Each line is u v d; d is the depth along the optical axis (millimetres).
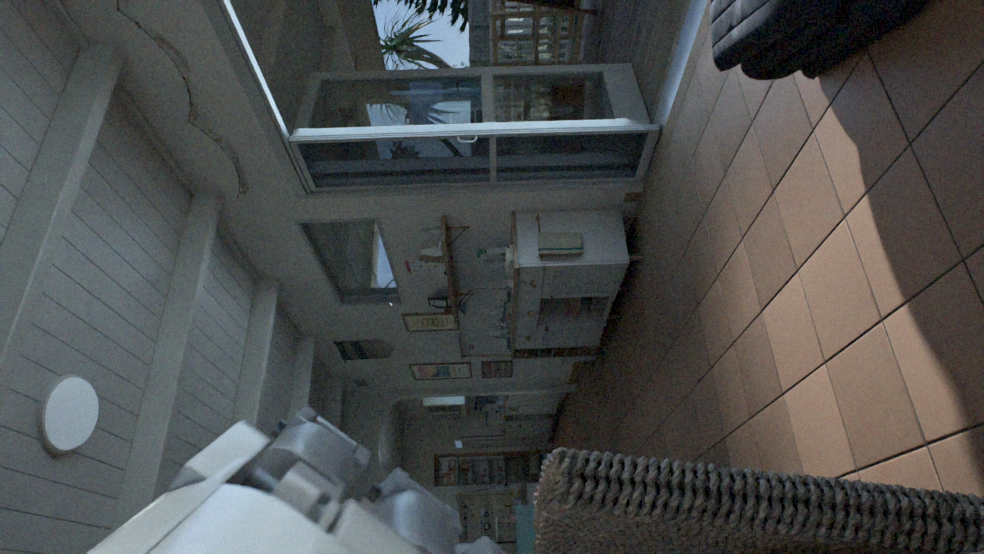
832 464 1906
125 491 3086
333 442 96
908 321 1536
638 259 4164
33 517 2500
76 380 2713
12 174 2454
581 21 5626
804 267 2041
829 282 1893
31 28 2584
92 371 2908
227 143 3570
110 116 3117
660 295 3789
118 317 3129
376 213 4262
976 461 1331
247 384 4594
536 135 3639
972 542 544
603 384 5831
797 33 1557
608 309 4803
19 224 2423
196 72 3094
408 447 11158
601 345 5870
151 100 3249
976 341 1321
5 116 2427
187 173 3797
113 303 3091
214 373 4202
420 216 4315
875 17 1418
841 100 1793
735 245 2611
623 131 3635
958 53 1343
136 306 3294
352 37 6273
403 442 11173
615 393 5280
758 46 1634
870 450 1709
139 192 3360
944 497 573
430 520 94
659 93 3654
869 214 1681
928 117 1442
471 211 4284
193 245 3772
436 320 5847
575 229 4236
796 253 2092
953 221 1375
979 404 1318
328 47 6004
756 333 2431
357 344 6277
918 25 1463
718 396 2864
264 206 4137
